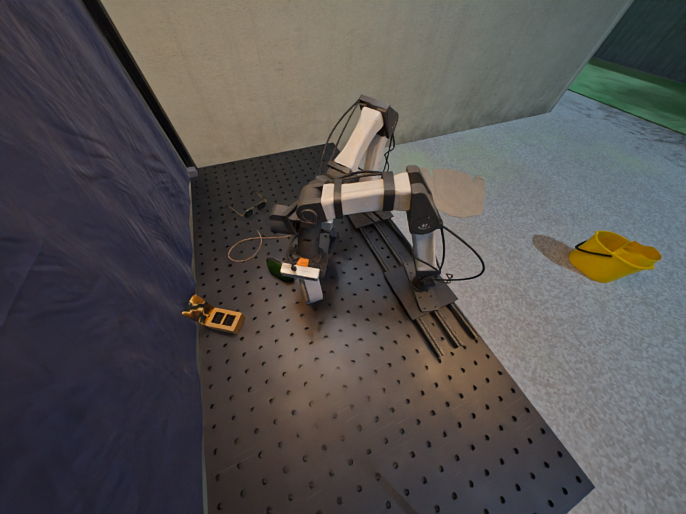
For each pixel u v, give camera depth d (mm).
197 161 2009
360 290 793
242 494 500
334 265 852
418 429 568
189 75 1559
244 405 587
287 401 595
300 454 534
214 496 490
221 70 1604
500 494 504
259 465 521
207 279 801
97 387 337
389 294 788
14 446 233
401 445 549
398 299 777
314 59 1772
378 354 670
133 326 453
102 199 481
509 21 2153
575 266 1764
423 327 702
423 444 551
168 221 754
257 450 536
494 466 531
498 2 1985
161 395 457
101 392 340
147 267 565
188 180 1107
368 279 821
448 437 561
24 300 288
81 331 348
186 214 956
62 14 564
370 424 571
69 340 325
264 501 487
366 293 787
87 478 288
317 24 1619
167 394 475
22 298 286
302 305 754
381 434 560
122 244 500
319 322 723
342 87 2014
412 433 563
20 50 406
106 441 323
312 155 1292
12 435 234
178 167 1033
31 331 284
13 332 266
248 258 855
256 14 1462
